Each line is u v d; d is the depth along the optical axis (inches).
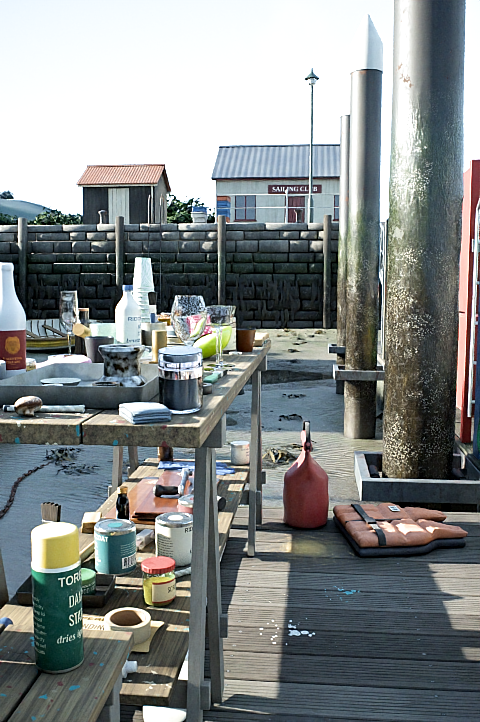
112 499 101.07
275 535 117.48
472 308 181.80
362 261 359.74
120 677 40.22
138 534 83.36
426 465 161.12
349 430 372.06
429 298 156.68
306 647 80.62
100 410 52.81
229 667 76.29
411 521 114.36
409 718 67.02
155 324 99.14
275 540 115.15
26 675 36.86
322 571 102.54
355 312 363.85
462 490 154.80
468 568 103.43
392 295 162.07
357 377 360.37
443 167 153.95
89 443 47.91
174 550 76.40
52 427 47.81
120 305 89.53
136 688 53.24
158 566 66.78
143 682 54.07
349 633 83.90
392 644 81.23
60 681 36.33
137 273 102.37
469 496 154.78
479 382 168.19
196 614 55.53
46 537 36.28
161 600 66.61
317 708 68.75
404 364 160.40
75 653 37.39
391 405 164.13
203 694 55.30
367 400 367.60
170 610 66.35
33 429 47.96
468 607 90.70
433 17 150.69
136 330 89.91
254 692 71.54
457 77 153.62
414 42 152.71
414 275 157.27
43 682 36.22
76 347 93.72
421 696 70.70
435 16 150.62
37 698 34.77
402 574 101.39
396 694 71.09
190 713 54.58
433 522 113.72
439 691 71.56
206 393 60.56
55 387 52.98
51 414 51.05
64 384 61.24
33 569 36.80
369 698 70.42
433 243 155.51
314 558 107.49
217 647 66.80
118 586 71.64
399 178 157.84
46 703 34.35
